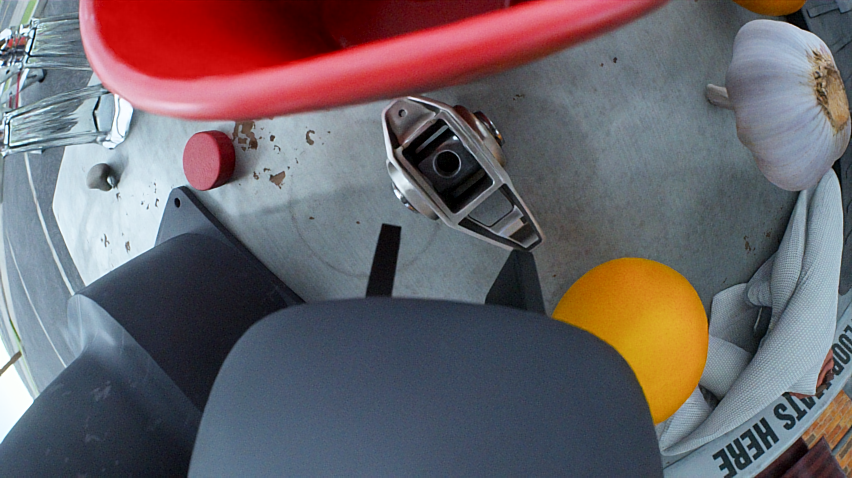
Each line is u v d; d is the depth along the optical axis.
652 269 0.087
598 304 0.088
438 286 0.134
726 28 0.071
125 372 0.068
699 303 0.080
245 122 0.110
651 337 0.073
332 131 0.111
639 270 0.088
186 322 0.085
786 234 0.089
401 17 0.086
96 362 0.063
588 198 0.114
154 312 0.077
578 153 0.108
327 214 0.125
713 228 0.112
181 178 0.122
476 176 0.115
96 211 0.133
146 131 0.111
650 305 0.077
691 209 0.110
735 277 0.120
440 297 0.136
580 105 0.100
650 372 0.071
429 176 0.097
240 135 0.113
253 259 0.132
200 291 0.098
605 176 0.110
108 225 0.136
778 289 0.087
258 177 0.120
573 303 0.098
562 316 0.100
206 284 0.103
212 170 0.109
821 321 0.056
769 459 0.116
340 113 0.108
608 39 0.088
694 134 0.097
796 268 0.077
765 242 0.110
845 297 0.111
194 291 0.096
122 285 0.076
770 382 0.073
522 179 0.114
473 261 0.129
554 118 0.104
